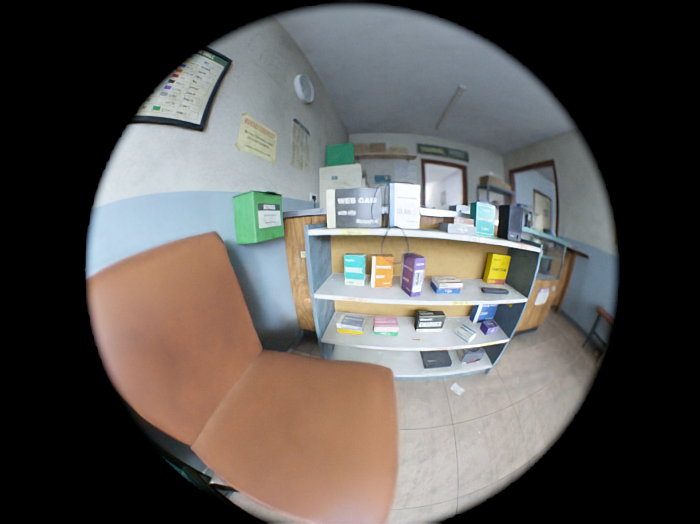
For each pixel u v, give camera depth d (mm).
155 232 193
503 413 326
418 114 1467
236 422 187
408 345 659
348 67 675
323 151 1344
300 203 1069
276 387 324
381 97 1204
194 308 245
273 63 278
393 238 759
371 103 1358
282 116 618
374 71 727
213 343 280
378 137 2271
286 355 450
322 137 1257
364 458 150
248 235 525
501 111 642
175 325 182
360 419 241
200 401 165
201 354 233
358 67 675
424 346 638
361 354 886
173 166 189
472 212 564
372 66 649
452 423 424
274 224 625
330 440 191
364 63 609
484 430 299
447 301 540
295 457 143
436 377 726
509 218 450
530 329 793
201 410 152
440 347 615
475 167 2051
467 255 704
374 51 423
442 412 506
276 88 445
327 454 157
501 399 417
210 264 317
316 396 306
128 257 84
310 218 846
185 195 274
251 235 522
